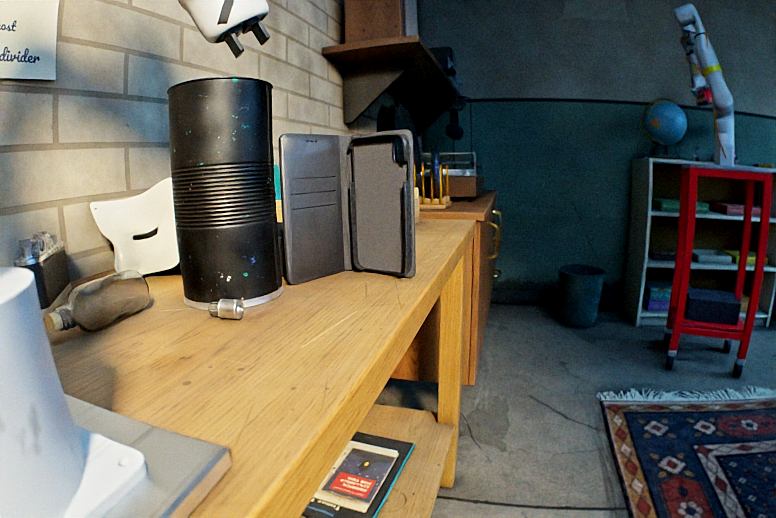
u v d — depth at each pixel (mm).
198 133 306
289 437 167
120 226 486
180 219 330
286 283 422
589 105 2113
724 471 823
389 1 1059
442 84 1606
